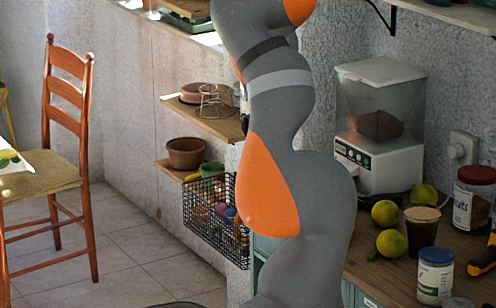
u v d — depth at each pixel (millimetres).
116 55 5041
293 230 2268
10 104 5782
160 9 4573
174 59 4534
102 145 5399
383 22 3275
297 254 2340
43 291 4482
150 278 4536
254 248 3235
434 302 2601
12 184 4311
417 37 3152
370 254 2826
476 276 2729
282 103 2296
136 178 5124
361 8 3306
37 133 5493
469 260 2704
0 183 4320
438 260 2564
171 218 4872
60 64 4430
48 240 4894
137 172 5098
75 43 5167
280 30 2482
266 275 2365
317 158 2275
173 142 4425
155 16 4616
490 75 2922
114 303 4366
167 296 4396
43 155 4555
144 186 5062
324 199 2245
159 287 4465
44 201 5269
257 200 2252
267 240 3157
